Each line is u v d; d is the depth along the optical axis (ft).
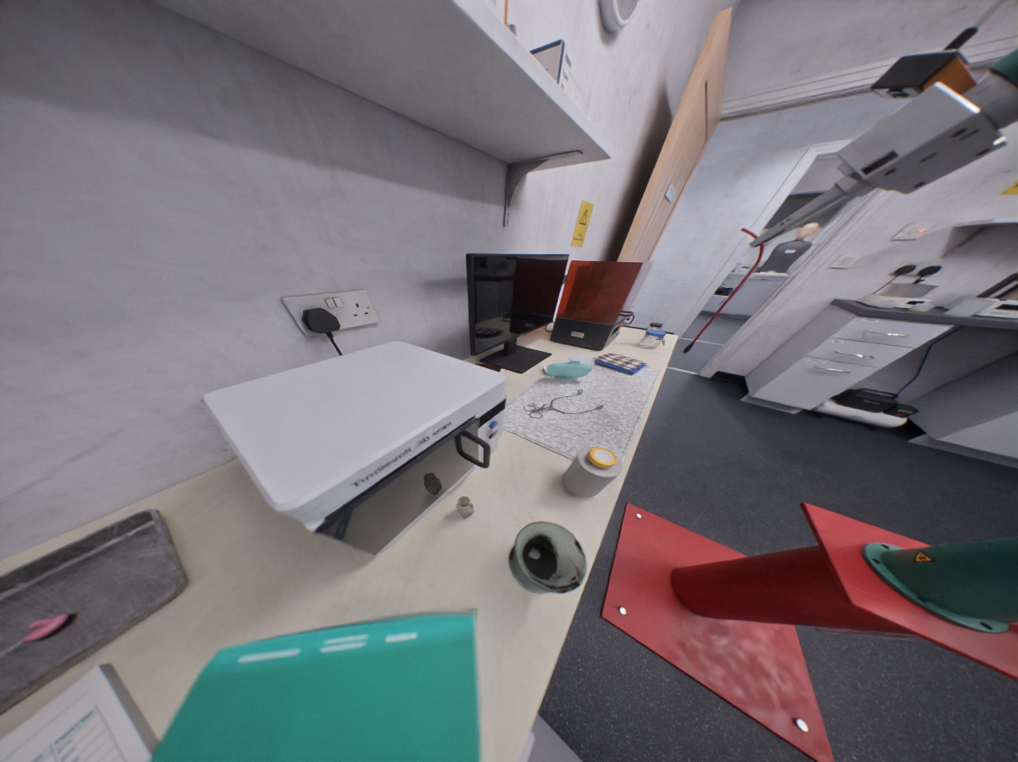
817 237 11.009
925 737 1.768
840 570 1.250
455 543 1.022
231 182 0.918
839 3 3.225
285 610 0.826
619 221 4.343
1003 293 3.454
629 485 3.647
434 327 2.129
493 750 0.600
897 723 1.819
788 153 5.997
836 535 1.407
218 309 1.061
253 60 0.826
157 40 0.696
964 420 4.081
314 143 1.031
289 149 0.986
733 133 6.262
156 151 0.777
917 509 3.371
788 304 5.164
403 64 0.870
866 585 1.195
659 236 5.432
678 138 3.078
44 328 0.782
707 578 2.142
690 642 2.159
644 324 10.282
